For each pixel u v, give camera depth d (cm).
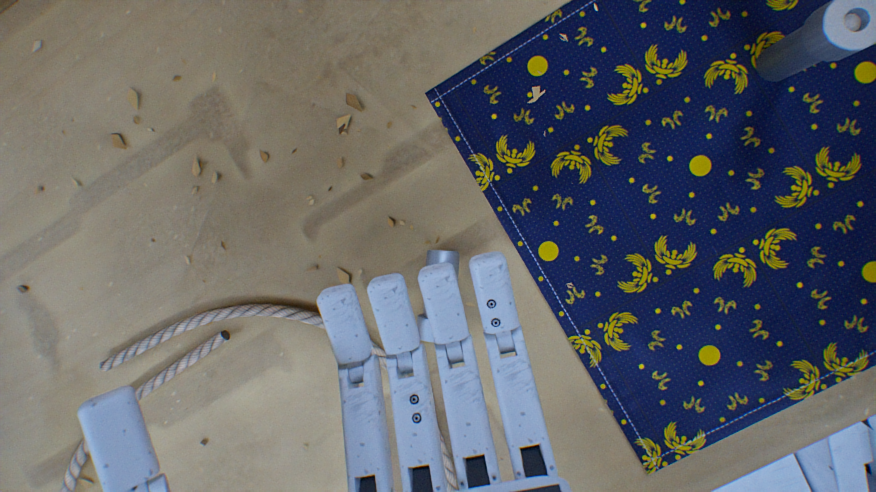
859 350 22.1
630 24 22.7
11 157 27.0
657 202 22.9
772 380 22.6
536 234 23.6
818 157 21.9
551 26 23.1
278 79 25.0
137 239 26.3
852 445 57.4
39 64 26.6
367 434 15.1
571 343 23.6
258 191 25.4
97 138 26.4
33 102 26.7
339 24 24.5
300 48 24.8
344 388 15.8
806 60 19.1
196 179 25.8
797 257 22.2
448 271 15.0
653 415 23.3
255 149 25.3
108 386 26.9
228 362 26.0
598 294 23.4
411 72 24.2
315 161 24.9
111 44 26.0
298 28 24.8
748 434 22.9
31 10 26.5
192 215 25.9
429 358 24.6
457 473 14.4
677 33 22.5
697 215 22.7
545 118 23.3
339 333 15.6
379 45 24.3
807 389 22.4
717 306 22.7
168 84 25.7
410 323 15.6
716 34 22.3
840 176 21.9
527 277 23.9
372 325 24.9
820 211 22.0
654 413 23.3
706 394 22.9
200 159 25.7
